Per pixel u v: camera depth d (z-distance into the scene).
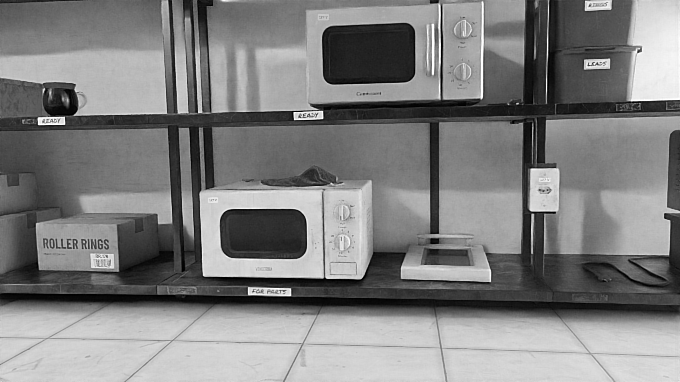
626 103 1.331
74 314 1.541
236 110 1.952
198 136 1.804
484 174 1.867
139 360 1.206
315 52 1.424
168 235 2.028
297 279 1.555
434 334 1.325
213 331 1.376
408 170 1.897
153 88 1.982
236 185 1.666
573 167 1.830
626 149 1.804
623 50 1.465
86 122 1.505
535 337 1.297
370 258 1.718
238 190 1.509
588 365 1.138
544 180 1.466
